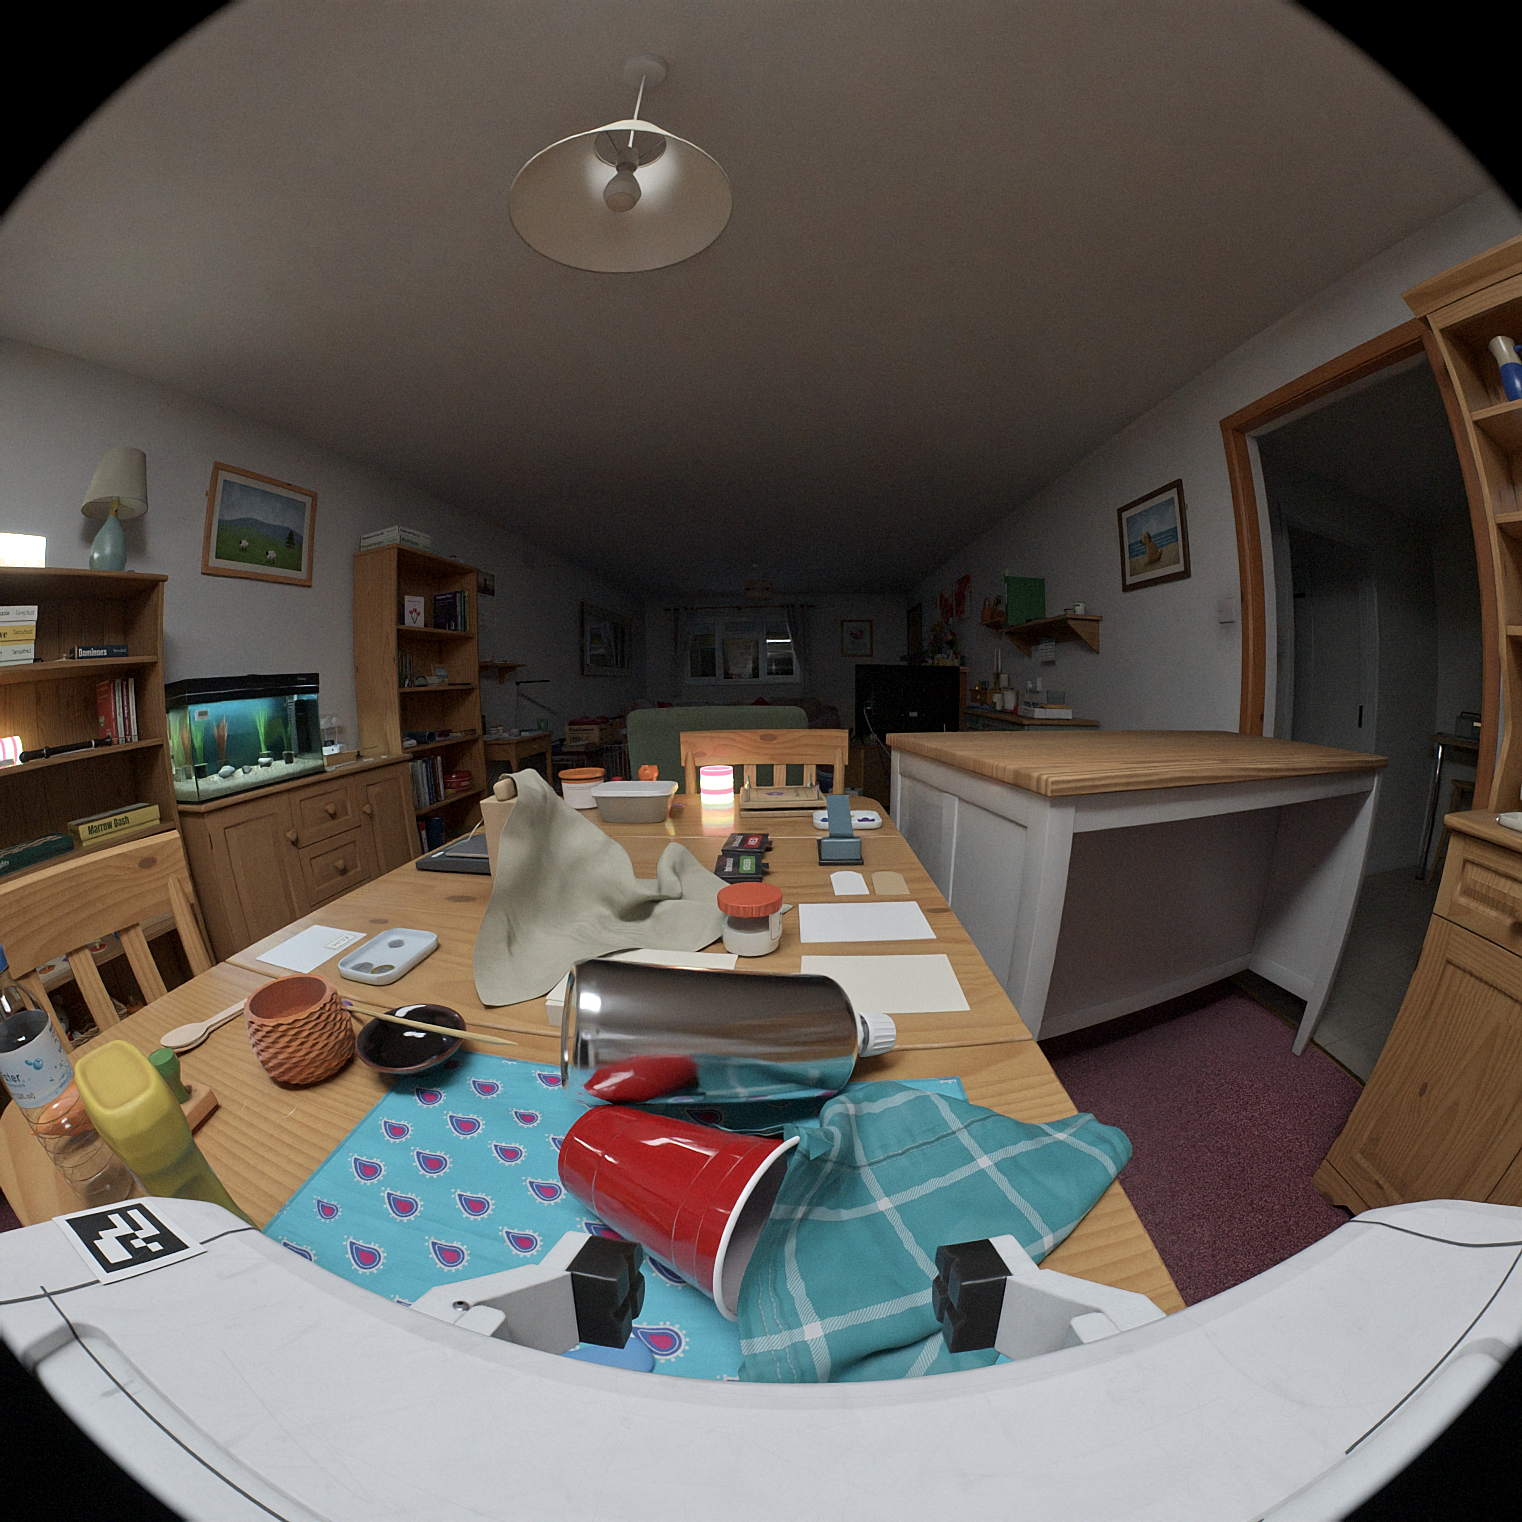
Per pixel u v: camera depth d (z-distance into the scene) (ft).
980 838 2.922
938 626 17.500
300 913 4.991
